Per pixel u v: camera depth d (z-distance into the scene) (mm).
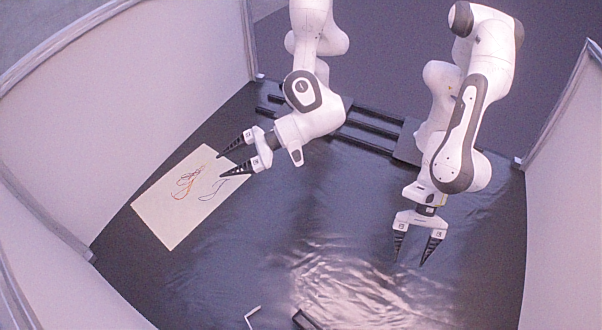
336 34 989
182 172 1099
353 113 1317
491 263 785
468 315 680
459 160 482
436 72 860
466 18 543
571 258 502
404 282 781
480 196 974
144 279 793
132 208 981
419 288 763
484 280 749
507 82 478
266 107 1362
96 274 728
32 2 1290
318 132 693
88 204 824
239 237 907
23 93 493
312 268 831
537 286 622
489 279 748
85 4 1788
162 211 974
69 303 312
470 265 793
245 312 739
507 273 750
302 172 1086
